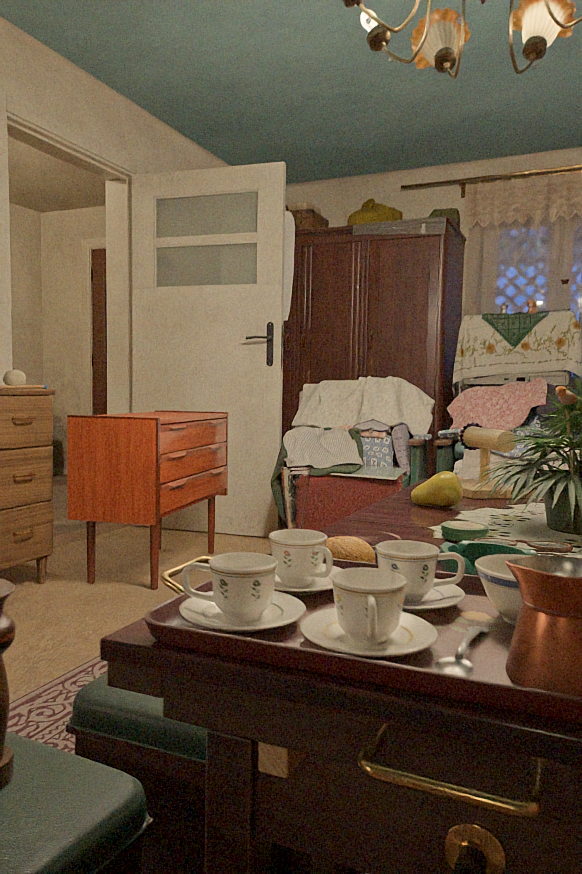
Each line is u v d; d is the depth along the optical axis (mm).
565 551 899
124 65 3371
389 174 4913
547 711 448
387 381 3772
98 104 3600
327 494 3229
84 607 2522
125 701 864
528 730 444
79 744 892
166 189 3779
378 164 4735
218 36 3077
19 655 2072
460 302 4690
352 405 3728
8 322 3093
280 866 780
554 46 3134
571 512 927
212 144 4407
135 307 3885
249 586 586
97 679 928
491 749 461
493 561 671
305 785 650
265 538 3725
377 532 1037
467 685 464
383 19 2919
